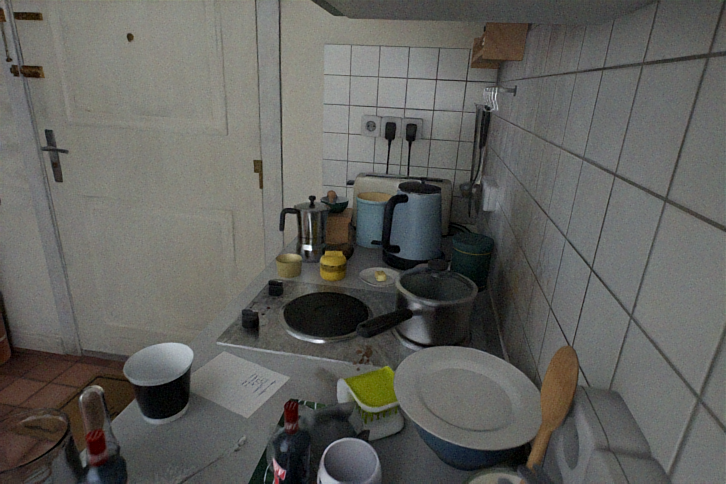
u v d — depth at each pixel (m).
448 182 1.378
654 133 0.344
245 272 1.835
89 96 1.690
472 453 0.494
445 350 0.642
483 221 1.359
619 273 0.380
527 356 0.660
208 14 1.508
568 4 0.393
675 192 0.306
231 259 1.817
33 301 2.103
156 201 1.798
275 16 1.459
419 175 1.556
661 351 0.303
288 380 0.707
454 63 1.414
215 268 1.850
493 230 1.133
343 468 0.516
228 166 1.688
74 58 1.649
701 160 0.280
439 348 0.646
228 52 1.543
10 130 1.808
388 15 0.503
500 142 1.171
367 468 0.508
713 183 0.265
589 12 0.426
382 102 1.495
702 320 0.262
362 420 0.607
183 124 1.662
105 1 1.556
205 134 1.661
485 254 1.011
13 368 2.048
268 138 1.605
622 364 0.357
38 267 2.027
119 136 1.729
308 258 1.162
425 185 1.141
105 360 2.137
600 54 0.483
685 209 0.292
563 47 0.638
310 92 1.536
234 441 0.583
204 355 0.760
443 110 1.468
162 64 1.596
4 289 2.111
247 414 0.629
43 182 1.851
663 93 0.337
